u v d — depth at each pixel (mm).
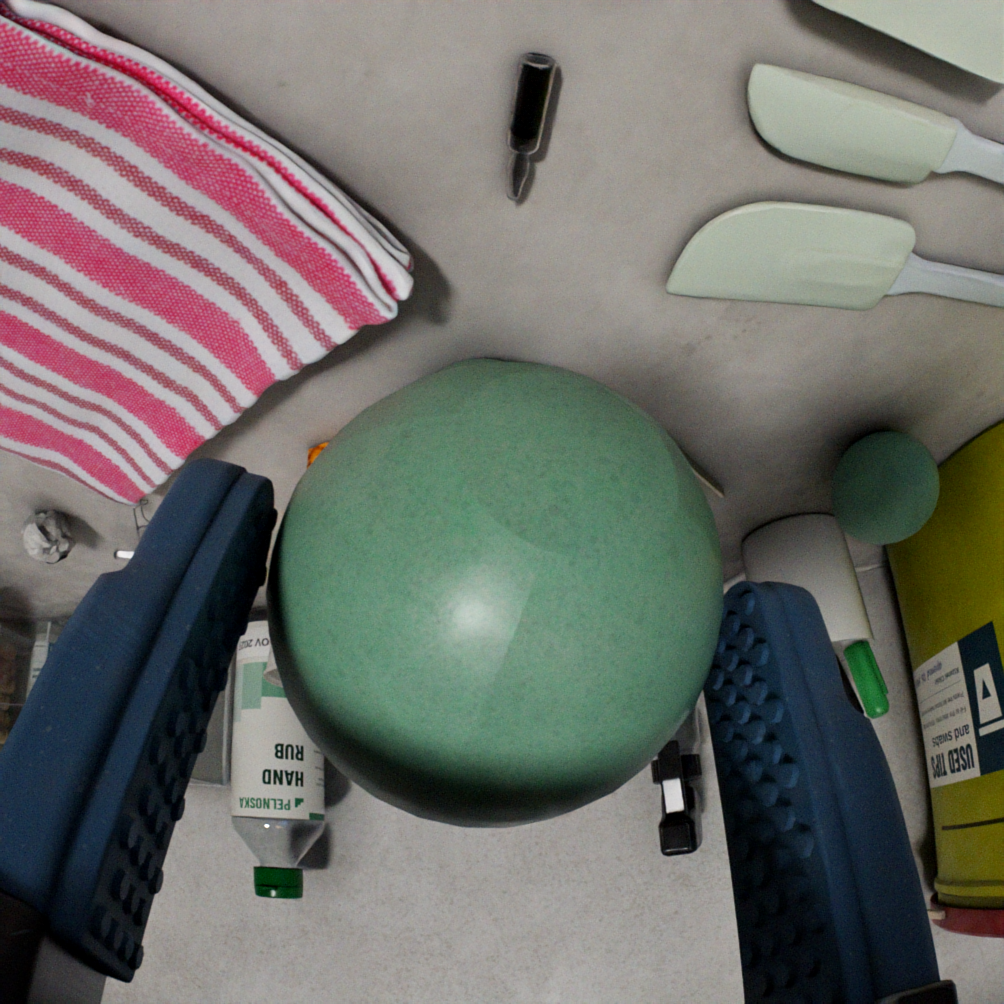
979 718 324
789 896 57
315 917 472
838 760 64
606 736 66
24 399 252
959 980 351
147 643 56
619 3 150
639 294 251
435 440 67
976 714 328
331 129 180
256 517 77
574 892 456
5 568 437
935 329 271
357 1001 433
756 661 78
